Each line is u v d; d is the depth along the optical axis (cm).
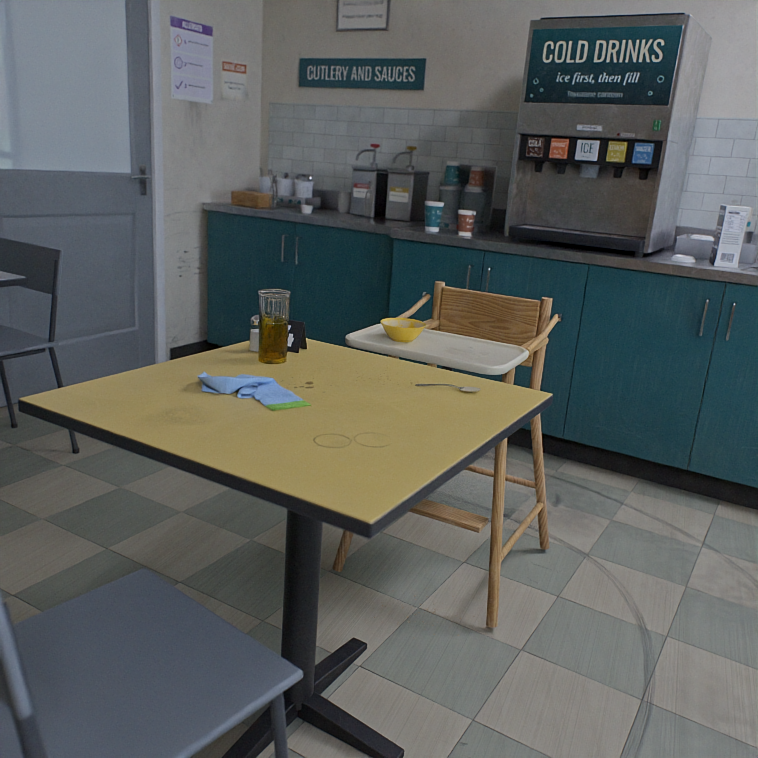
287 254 383.3
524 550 244.3
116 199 363.1
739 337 272.2
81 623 119.1
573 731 167.9
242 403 139.5
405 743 160.6
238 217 395.0
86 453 293.8
